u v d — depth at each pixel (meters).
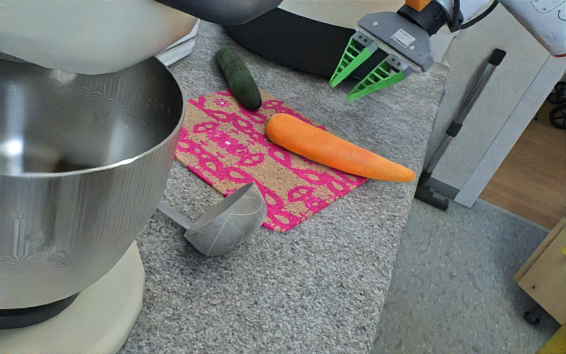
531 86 2.065
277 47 0.911
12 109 0.430
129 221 0.288
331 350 0.433
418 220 2.197
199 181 0.597
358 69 0.903
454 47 2.163
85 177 0.244
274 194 0.599
